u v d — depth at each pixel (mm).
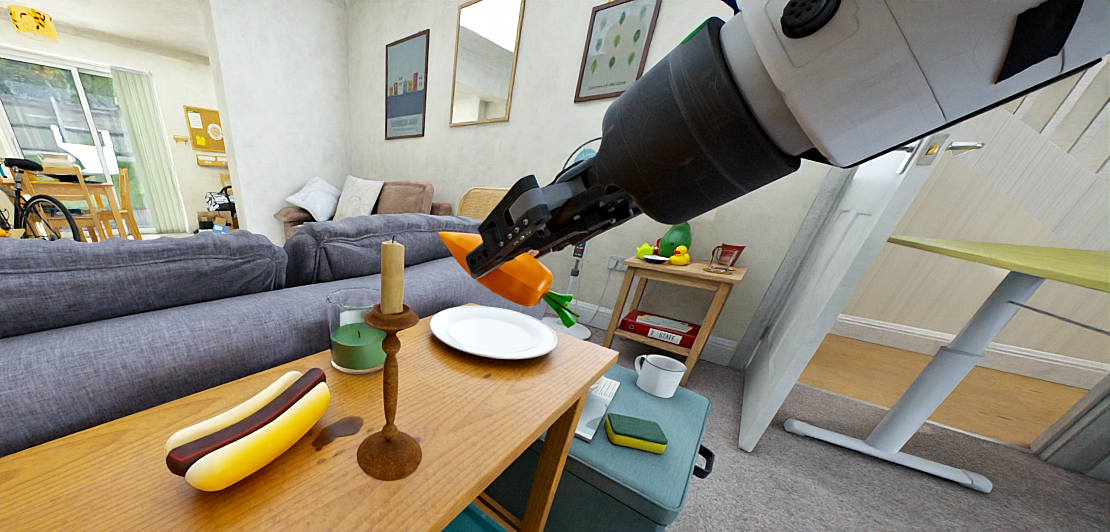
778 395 1112
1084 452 1167
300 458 291
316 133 3411
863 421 1412
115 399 346
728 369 1790
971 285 1908
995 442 1319
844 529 945
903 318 2104
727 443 1255
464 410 361
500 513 735
